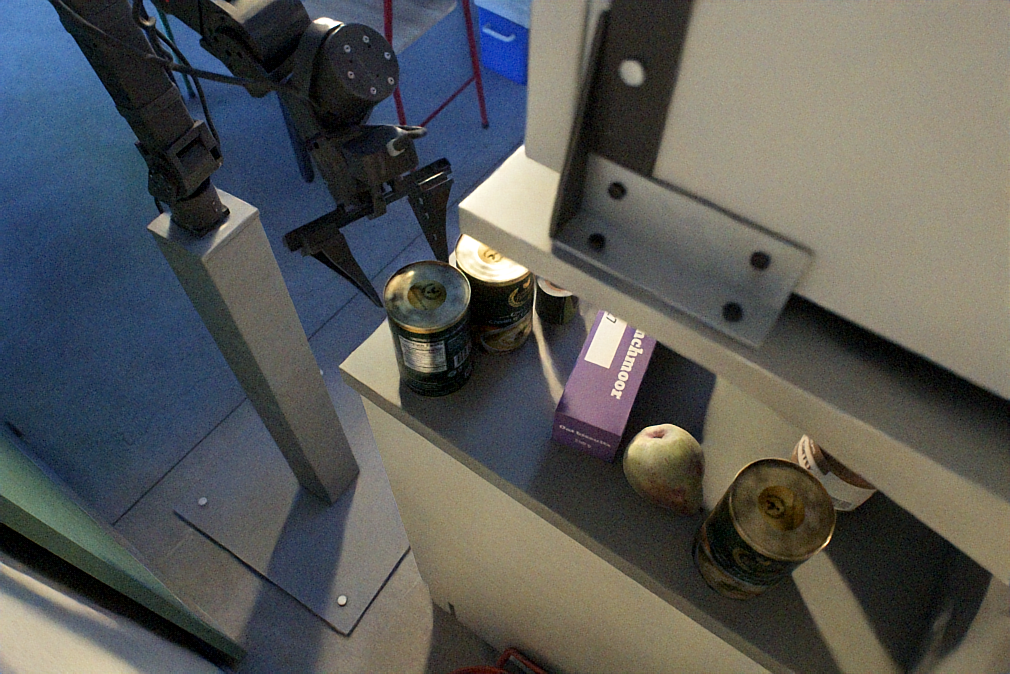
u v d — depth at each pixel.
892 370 0.331
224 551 1.501
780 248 0.319
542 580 0.823
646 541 0.624
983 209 0.255
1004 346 0.288
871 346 0.339
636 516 0.638
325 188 2.156
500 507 0.724
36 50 2.572
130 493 1.573
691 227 0.344
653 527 0.632
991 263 0.267
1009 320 0.279
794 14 0.248
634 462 0.609
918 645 0.568
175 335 1.828
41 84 2.449
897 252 0.289
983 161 0.243
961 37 0.221
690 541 0.625
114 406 1.702
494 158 2.248
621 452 0.675
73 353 1.789
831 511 0.515
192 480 1.594
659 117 0.311
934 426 0.314
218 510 1.542
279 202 2.118
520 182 0.402
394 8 1.932
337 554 1.491
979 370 0.304
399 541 1.510
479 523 0.815
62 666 0.553
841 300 0.324
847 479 0.573
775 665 0.575
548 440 0.681
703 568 0.594
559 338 0.751
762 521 0.511
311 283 1.937
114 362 1.776
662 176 0.338
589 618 0.816
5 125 2.316
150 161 0.782
